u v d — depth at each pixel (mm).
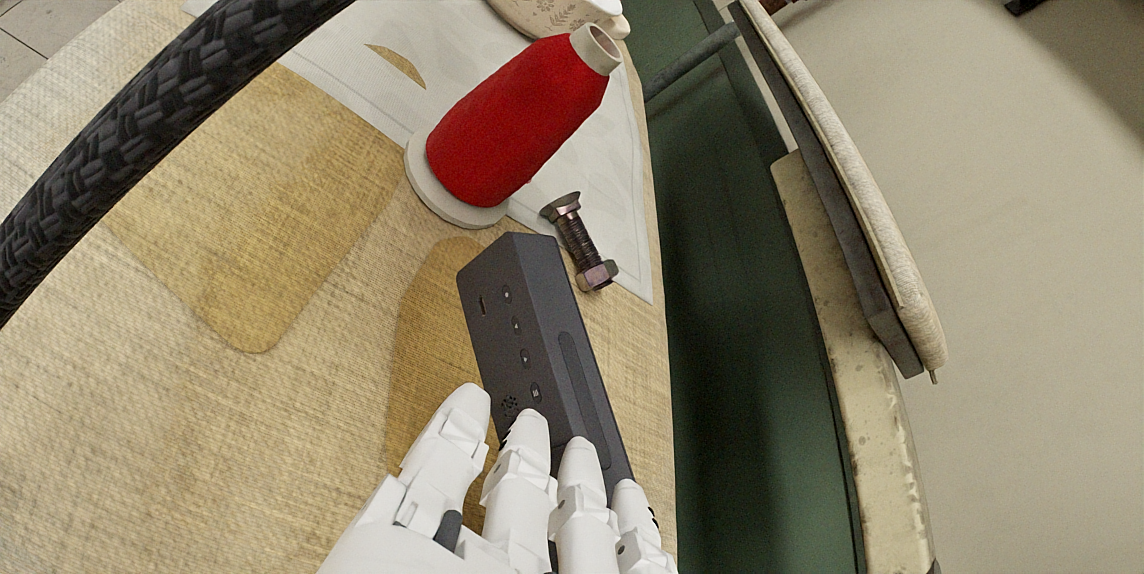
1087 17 261
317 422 160
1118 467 178
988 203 323
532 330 197
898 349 261
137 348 121
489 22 363
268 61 50
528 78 197
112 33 135
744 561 365
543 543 91
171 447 119
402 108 251
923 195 377
